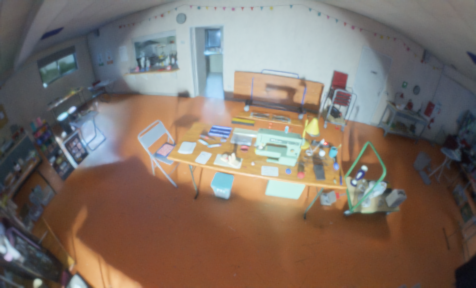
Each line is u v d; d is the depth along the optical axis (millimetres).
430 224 1108
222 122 3487
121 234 1389
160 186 2072
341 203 1876
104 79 4441
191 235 1554
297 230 1623
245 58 3629
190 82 4327
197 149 1634
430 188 1707
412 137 2979
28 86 1841
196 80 4472
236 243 1513
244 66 3759
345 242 1402
